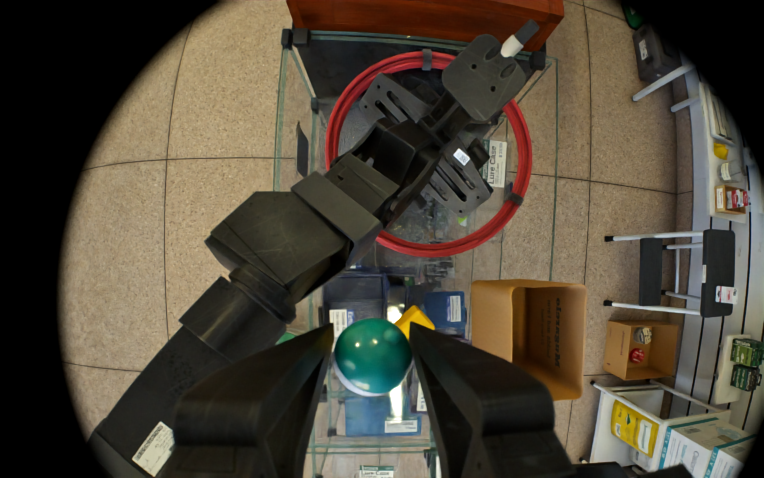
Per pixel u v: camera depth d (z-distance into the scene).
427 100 0.295
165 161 1.270
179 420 0.062
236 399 0.067
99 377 1.332
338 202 0.192
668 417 1.588
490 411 0.072
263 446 0.067
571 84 1.430
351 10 0.366
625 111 1.474
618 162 1.499
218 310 0.164
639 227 1.549
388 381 0.122
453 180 0.297
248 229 0.177
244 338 0.166
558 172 1.471
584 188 1.493
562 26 1.391
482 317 0.384
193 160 1.286
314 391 0.112
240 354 0.163
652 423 1.271
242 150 1.307
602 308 1.573
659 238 1.317
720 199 1.084
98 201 1.245
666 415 1.592
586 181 1.491
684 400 1.476
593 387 1.618
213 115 1.273
